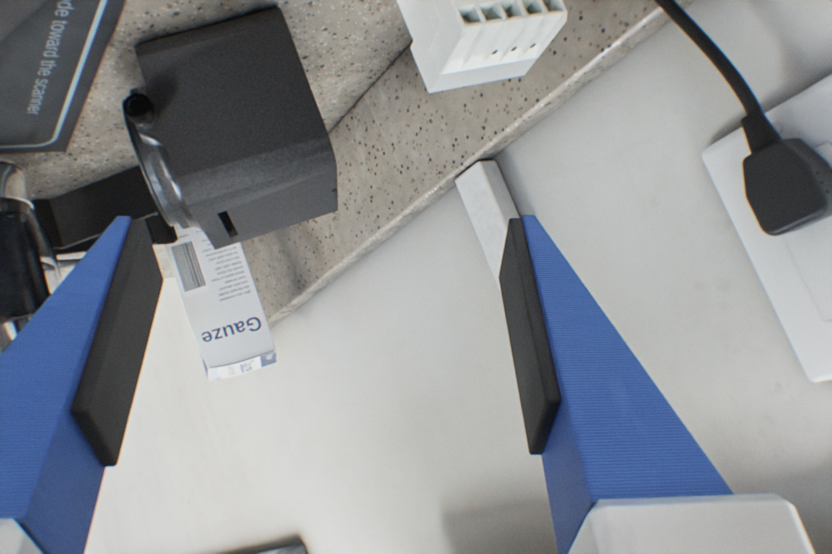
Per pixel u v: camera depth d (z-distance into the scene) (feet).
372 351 1.867
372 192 1.651
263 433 2.422
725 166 1.059
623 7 1.104
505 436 1.546
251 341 1.754
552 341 0.292
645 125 1.180
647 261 1.218
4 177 1.270
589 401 0.271
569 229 1.330
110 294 0.302
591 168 1.272
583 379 0.278
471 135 1.388
